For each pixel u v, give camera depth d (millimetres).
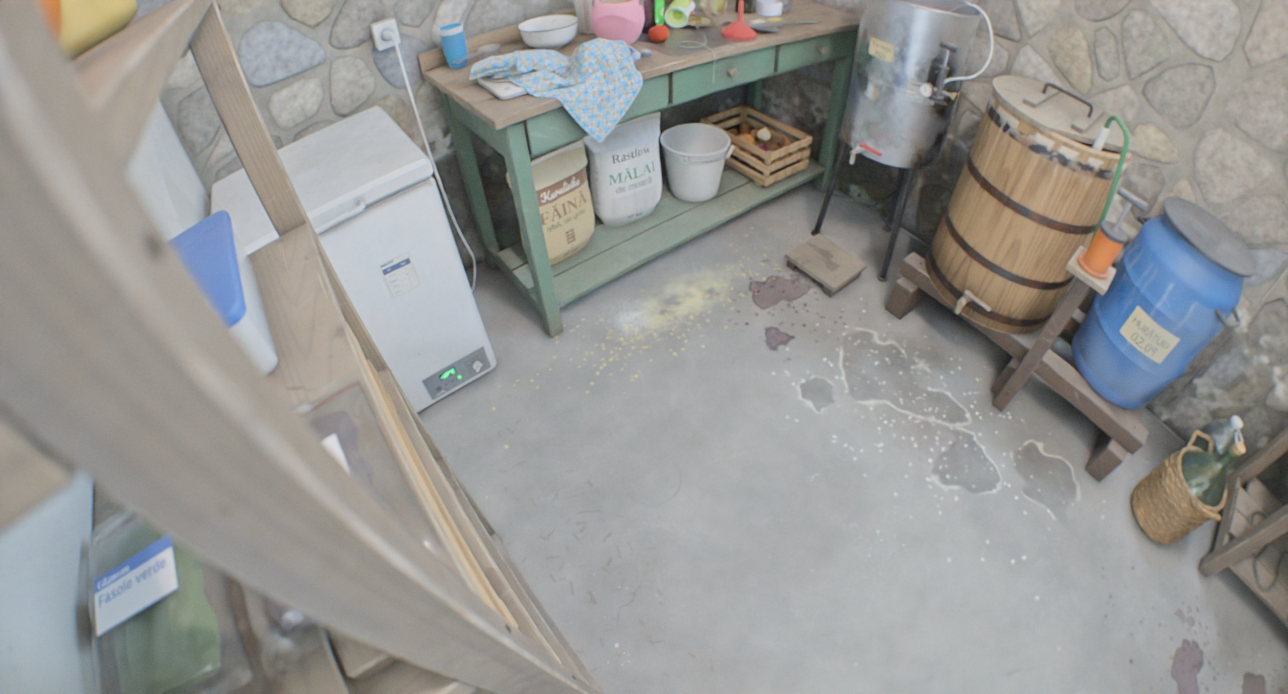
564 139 1427
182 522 101
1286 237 904
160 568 266
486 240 2094
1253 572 977
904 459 1553
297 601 147
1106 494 1386
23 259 51
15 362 57
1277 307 998
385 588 175
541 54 1370
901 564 1335
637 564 1389
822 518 1448
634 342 1911
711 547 1412
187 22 204
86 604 268
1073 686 1021
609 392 1772
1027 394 1680
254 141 498
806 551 1387
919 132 1600
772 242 2261
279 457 114
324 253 648
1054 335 1337
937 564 1322
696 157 2031
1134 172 1302
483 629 254
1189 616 1054
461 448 1643
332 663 276
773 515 1465
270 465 112
